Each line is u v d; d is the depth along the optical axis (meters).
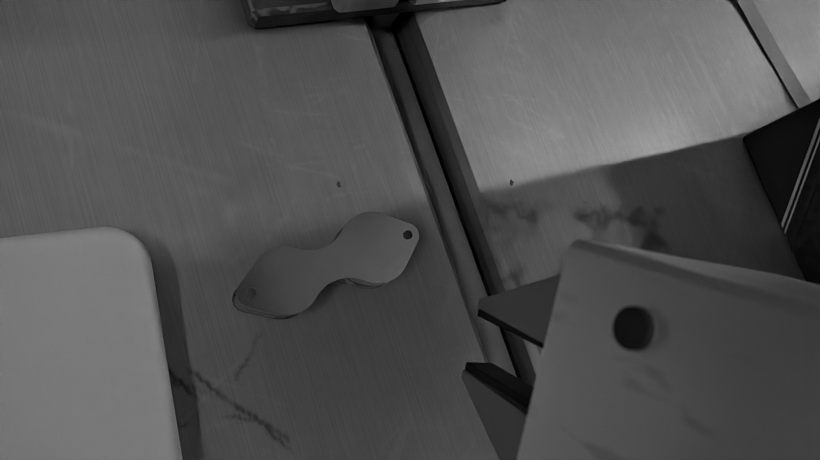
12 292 0.193
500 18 0.304
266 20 0.252
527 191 0.283
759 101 0.353
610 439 0.096
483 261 0.279
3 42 0.222
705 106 0.337
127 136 0.229
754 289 0.082
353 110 0.264
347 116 0.262
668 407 0.089
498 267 0.271
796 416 0.075
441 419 0.242
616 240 0.294
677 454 0.087
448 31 0.291
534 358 0.265
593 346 0.100
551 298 0.141
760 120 0.350
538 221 0.281
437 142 0.289
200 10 0.251
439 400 0.244
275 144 0.248
